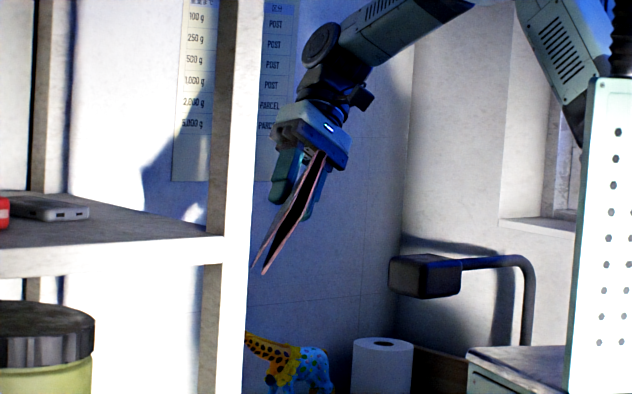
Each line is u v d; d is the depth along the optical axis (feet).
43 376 5.058
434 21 5.817
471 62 7.263
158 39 6.455
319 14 7.077
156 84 6.480
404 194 7.635
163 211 6.598
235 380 5.232
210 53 6.656
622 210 4.442
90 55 6.226
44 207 5.192
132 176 6.458
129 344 6.566
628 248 4.469
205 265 5.200
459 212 7.354
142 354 6.623
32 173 6.046
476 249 7.277
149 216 5.500
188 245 5.016
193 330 6.806
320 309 7.341
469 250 7.312
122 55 6.337
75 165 6.248
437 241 7.471
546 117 7.317
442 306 7.459
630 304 4.500
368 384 7.192
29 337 5.007
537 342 7.006
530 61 7.177
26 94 6.039
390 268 6.322
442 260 6.289
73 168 6.243
